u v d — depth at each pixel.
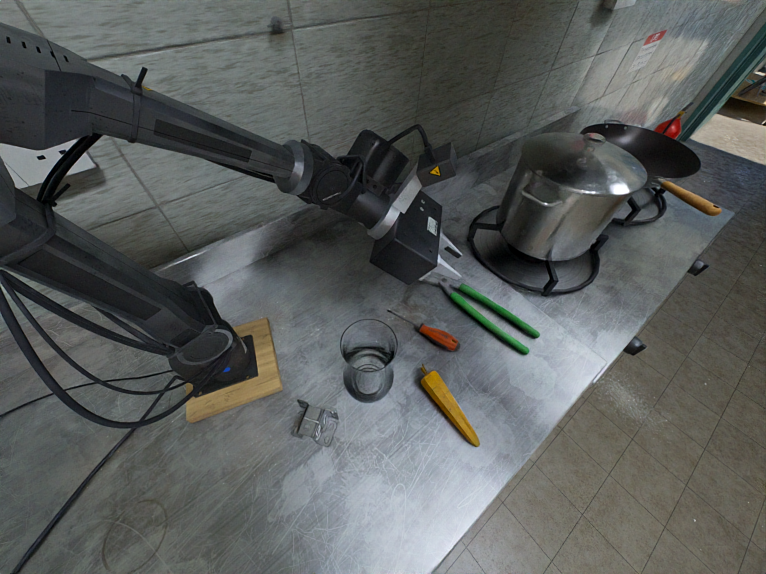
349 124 0.640
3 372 0.466
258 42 0.451
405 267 0.414
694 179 2.440
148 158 0.458
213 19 0.404
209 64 0.432
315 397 0.470
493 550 1.003
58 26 0.331
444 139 0.869
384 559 0.356
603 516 1.065
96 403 0.456
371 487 0.399
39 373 0.213
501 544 1.013
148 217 0.511
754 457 1.191
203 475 0.403
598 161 0.584
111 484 0.394
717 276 1.787
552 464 1.162
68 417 0.443
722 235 2.018
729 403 1.321
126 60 0.379
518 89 0.938
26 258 0.215
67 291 0.245
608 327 0.672
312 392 0.474
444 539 0.368
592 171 0.570
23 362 0.475
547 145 0.631
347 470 0.411
